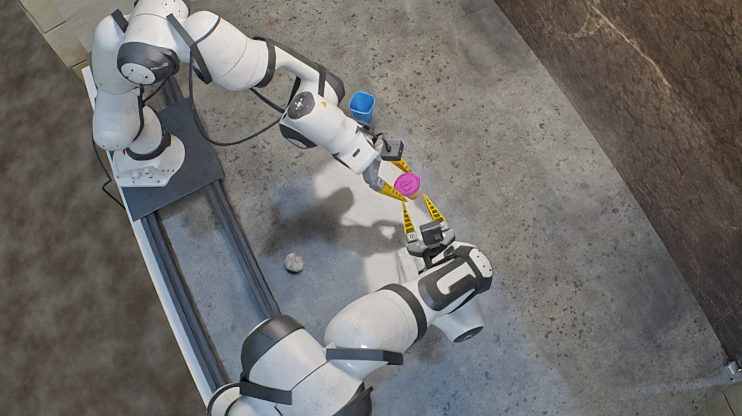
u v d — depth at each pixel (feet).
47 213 8.139
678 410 4.661
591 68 5.060
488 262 3.631
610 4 4.357
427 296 3.067
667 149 4.539
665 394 4.717
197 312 5.028
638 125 4.784
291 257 5.051
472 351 4.898
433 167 5.469
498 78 5.791
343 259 5.183
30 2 6.454
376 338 2.688
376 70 5.830
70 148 8.501
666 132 4.453
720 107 3.714
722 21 3.315
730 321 4.587
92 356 7.426
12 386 7.244
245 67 3.607
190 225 5.301
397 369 4.856
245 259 5.077
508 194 5.373
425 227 4.026
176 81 5.769
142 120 4.407
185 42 3.384
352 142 4.085
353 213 5.326
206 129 5.631
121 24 3.432
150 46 3.285
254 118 5.663
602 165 5.465
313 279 5.125
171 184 5.276
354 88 5.762
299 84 4.370
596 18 4.625
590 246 5.195
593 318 4.972
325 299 5.064
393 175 5.446
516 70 5.824
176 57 3.433
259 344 2.640
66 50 7.564
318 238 5.250
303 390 2.559
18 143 8.556
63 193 8.246
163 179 5.259
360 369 2.694
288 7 6.118
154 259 5.203
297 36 5.984
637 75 4.478
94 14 7.292
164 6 3.394
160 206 5.204
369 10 6.088
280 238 5.253
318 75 4.160
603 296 5.036
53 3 6.702
